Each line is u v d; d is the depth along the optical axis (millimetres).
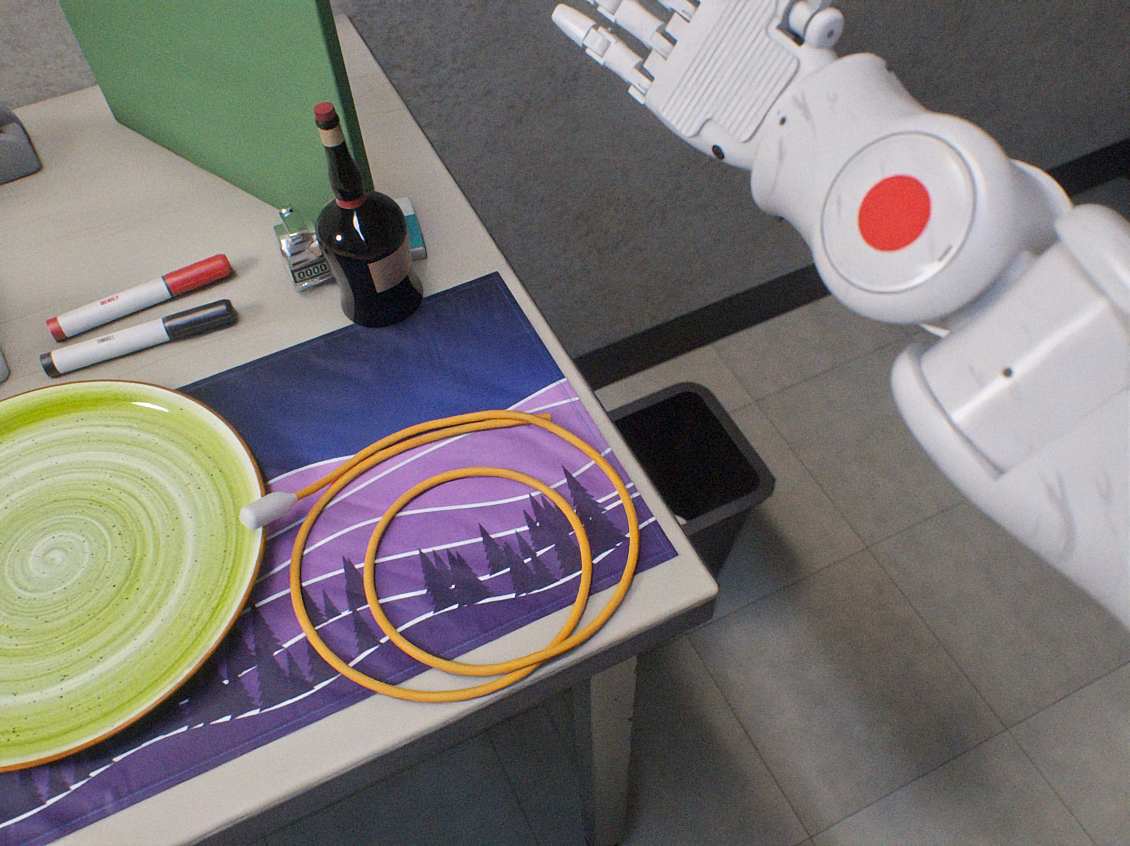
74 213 807
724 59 457
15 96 885
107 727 544
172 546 616
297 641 586
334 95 639
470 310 732
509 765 1290
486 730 1318
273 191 784
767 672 1351
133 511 632
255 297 748
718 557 1293
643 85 504
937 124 359
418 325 725
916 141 362
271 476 654
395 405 684
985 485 353
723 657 1365
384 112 870
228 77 703
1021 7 1404
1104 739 1286
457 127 1124
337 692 567
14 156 817
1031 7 1414
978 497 359
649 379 1646
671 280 1513
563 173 1249
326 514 636
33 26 848
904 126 366
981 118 1559
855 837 1226
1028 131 1645
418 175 821
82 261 775
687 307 1585
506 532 624
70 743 540
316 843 1241
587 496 637
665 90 485
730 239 1503
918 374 377
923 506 1492
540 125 1175
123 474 648
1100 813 1234
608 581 602
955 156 352
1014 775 1263
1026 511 346
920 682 1337
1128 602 335
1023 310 351
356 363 707
